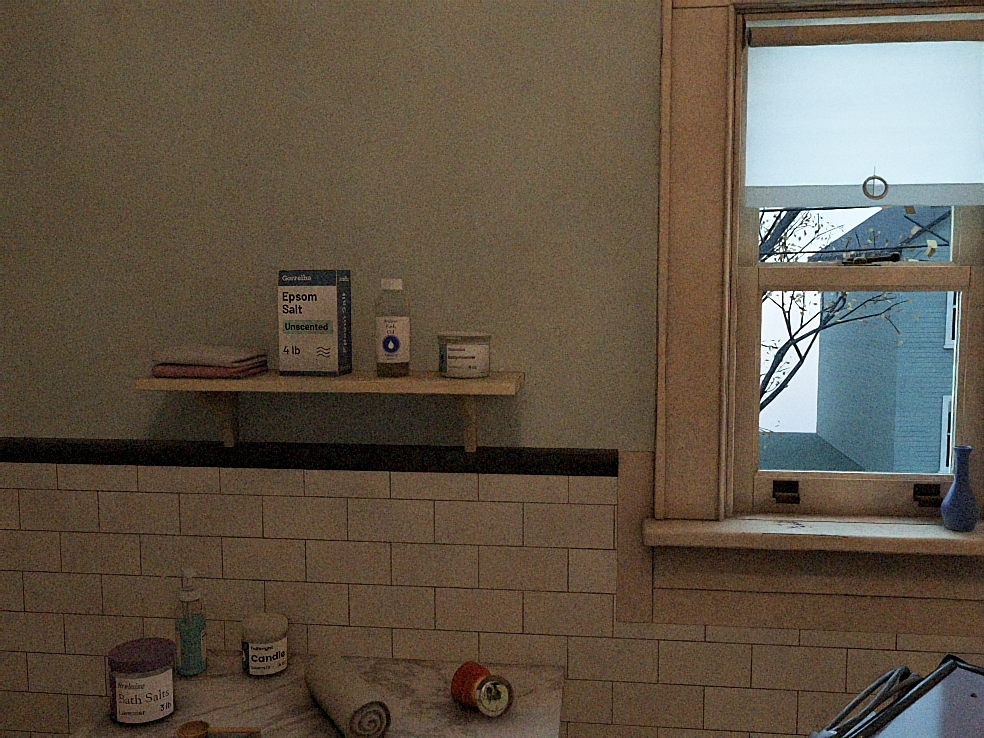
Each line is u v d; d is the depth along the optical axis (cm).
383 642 159.2
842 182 145.5
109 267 160.2
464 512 155.4
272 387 140.9
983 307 148.1
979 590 145.8
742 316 152.8
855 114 144.3
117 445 160.5
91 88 157.6
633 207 148.6
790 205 146.4
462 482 154.9
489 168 150.8
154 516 162.2
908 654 148.7
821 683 150.8
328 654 144.8
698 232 145.7
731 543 143.2
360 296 155.3
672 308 147.3
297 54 152.8
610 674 154.9
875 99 143.8
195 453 158.7
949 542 139.2
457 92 150.2
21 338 163.4
